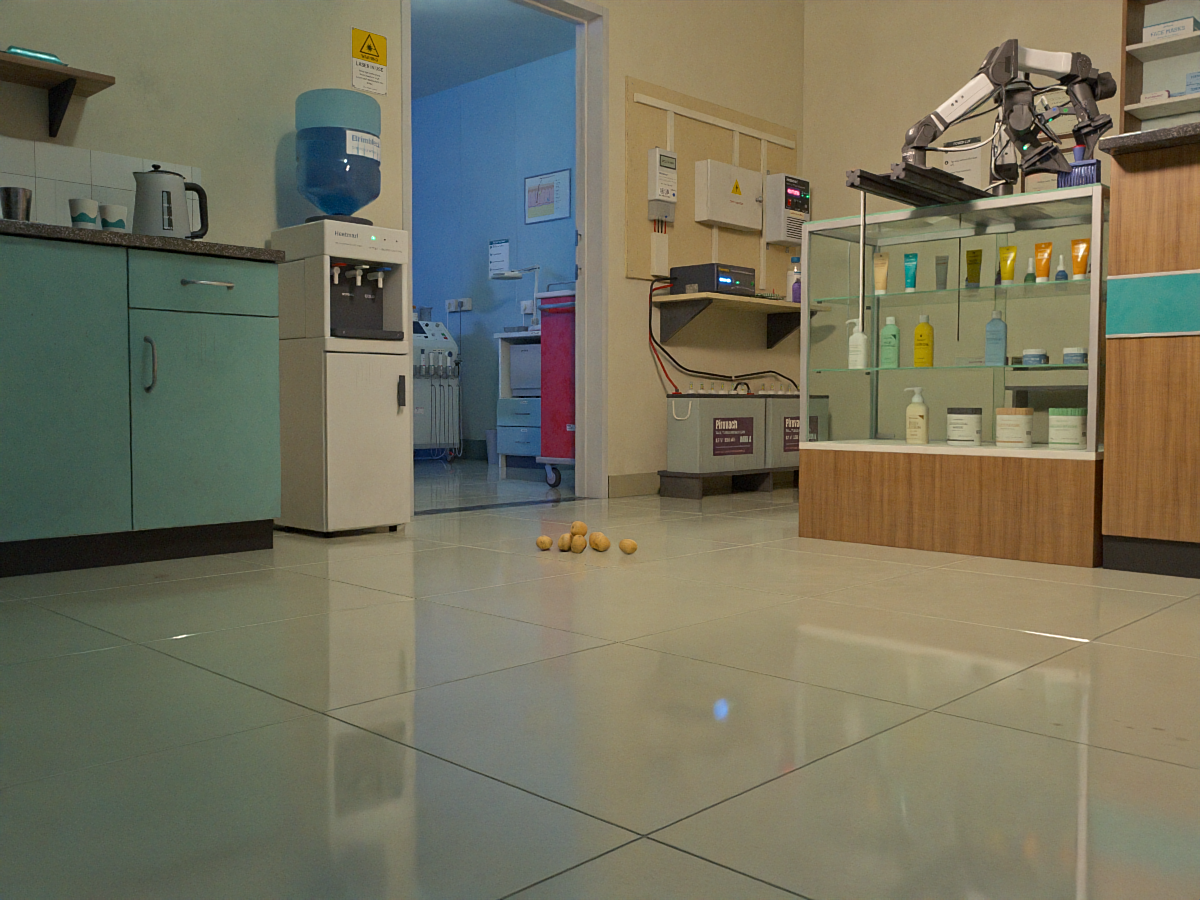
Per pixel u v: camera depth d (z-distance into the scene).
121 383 2.716
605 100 4.614
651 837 1.054
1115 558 2.734
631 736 1.370
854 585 2.496
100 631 1.984
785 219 5.395
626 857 1.008
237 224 3.432
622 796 1.163
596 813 1.114
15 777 1.219
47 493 2.598
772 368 5.589
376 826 1.080
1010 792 1.179
